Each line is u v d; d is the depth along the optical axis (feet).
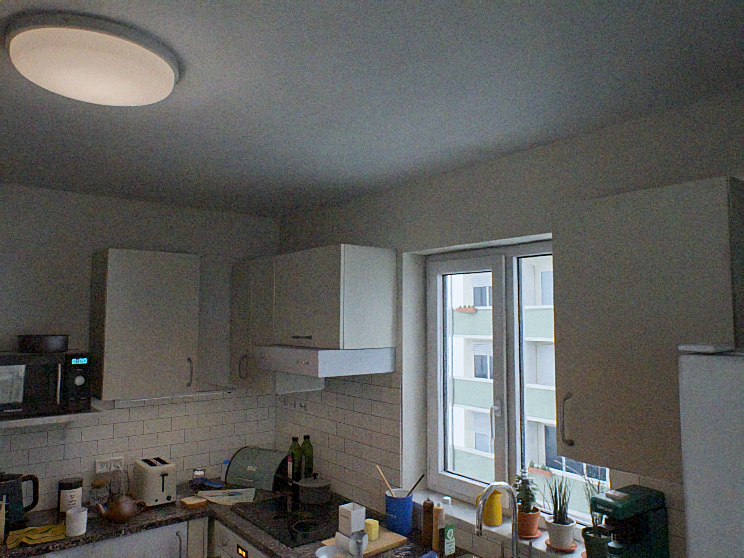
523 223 6.872
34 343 8.057
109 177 8.336
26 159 7.410
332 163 7.532
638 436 4.561
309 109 5.590
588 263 4.986
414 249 8.412
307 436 9.994
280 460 9.988
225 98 5.320
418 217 8.379
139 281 8.872
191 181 8.557
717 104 5.223
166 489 8.977
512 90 5.111
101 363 8.570
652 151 5.674
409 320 8.627
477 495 7.751
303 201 9.986
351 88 5.077
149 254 8.994
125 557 8.117
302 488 9.086
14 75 4.843
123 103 4.773
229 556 8.221
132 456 9.648
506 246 7.667
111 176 8.277
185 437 10.238
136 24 3.990
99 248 9.538
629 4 3.717
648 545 5.111
